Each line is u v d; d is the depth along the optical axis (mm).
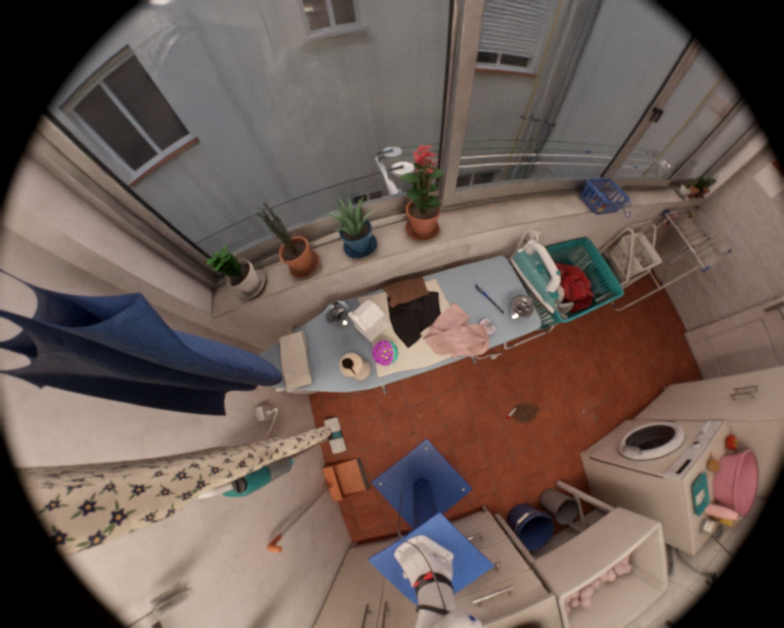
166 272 500
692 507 385
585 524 955
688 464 493
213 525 416
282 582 495
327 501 1142
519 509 1099
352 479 1313
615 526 542
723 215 812
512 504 1176
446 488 1254
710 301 1141
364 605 554
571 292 1081
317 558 757
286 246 589
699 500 383
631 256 1052
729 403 544
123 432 298
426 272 945
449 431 1405
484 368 1542
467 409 1450
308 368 708
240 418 776
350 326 756
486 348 693
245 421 799
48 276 178
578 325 1601
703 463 447
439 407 1468
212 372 250
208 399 395
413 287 782
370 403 1504
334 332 752
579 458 1233
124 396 214
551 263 657
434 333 713
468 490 1237
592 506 1073
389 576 516
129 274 369
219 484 127
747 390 478
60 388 119
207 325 736
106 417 268
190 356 197
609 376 1423
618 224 1006
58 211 163
